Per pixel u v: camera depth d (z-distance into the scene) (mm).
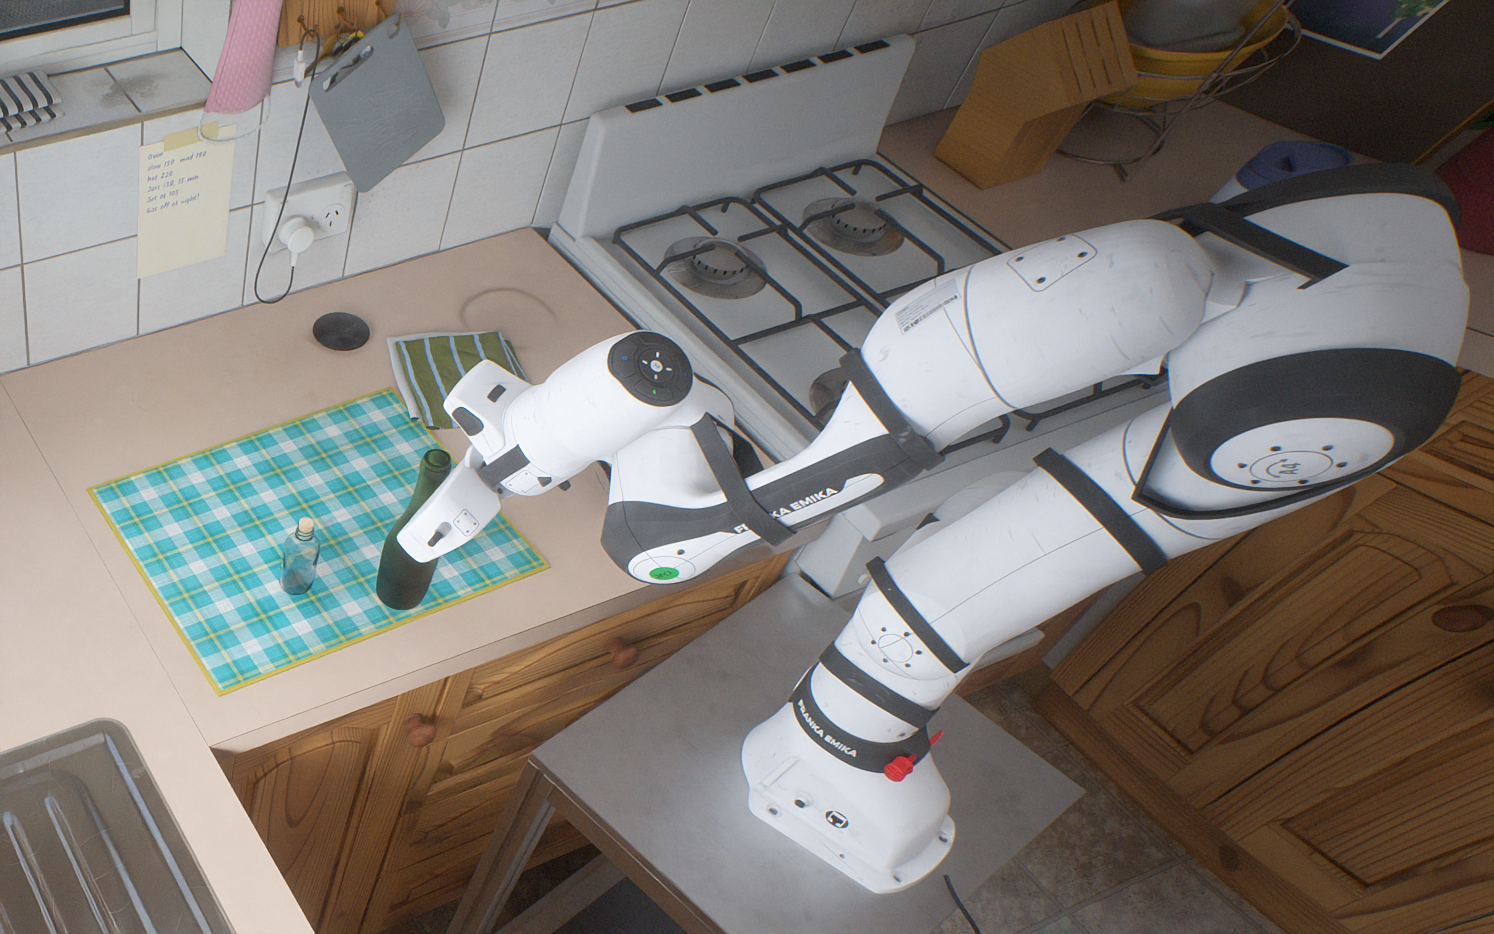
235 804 1309
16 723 1363
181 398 1668
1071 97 1822
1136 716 2268
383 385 1687
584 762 1459
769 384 1643
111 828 1291
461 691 1537
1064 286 880
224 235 1668
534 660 1566
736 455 1148
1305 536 1965
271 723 1369
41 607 1458
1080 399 1627
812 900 1362
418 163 1717
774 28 1800
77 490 1568
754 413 1636
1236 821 2180
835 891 1368
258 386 1683
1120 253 864
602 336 1750
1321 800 2075
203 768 1334
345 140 1563
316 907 1906
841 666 1284
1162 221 879
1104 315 869
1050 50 1823
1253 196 900
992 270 921
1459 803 1945
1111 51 1841
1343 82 1985
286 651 1422
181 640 1433
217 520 1538
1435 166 1960
